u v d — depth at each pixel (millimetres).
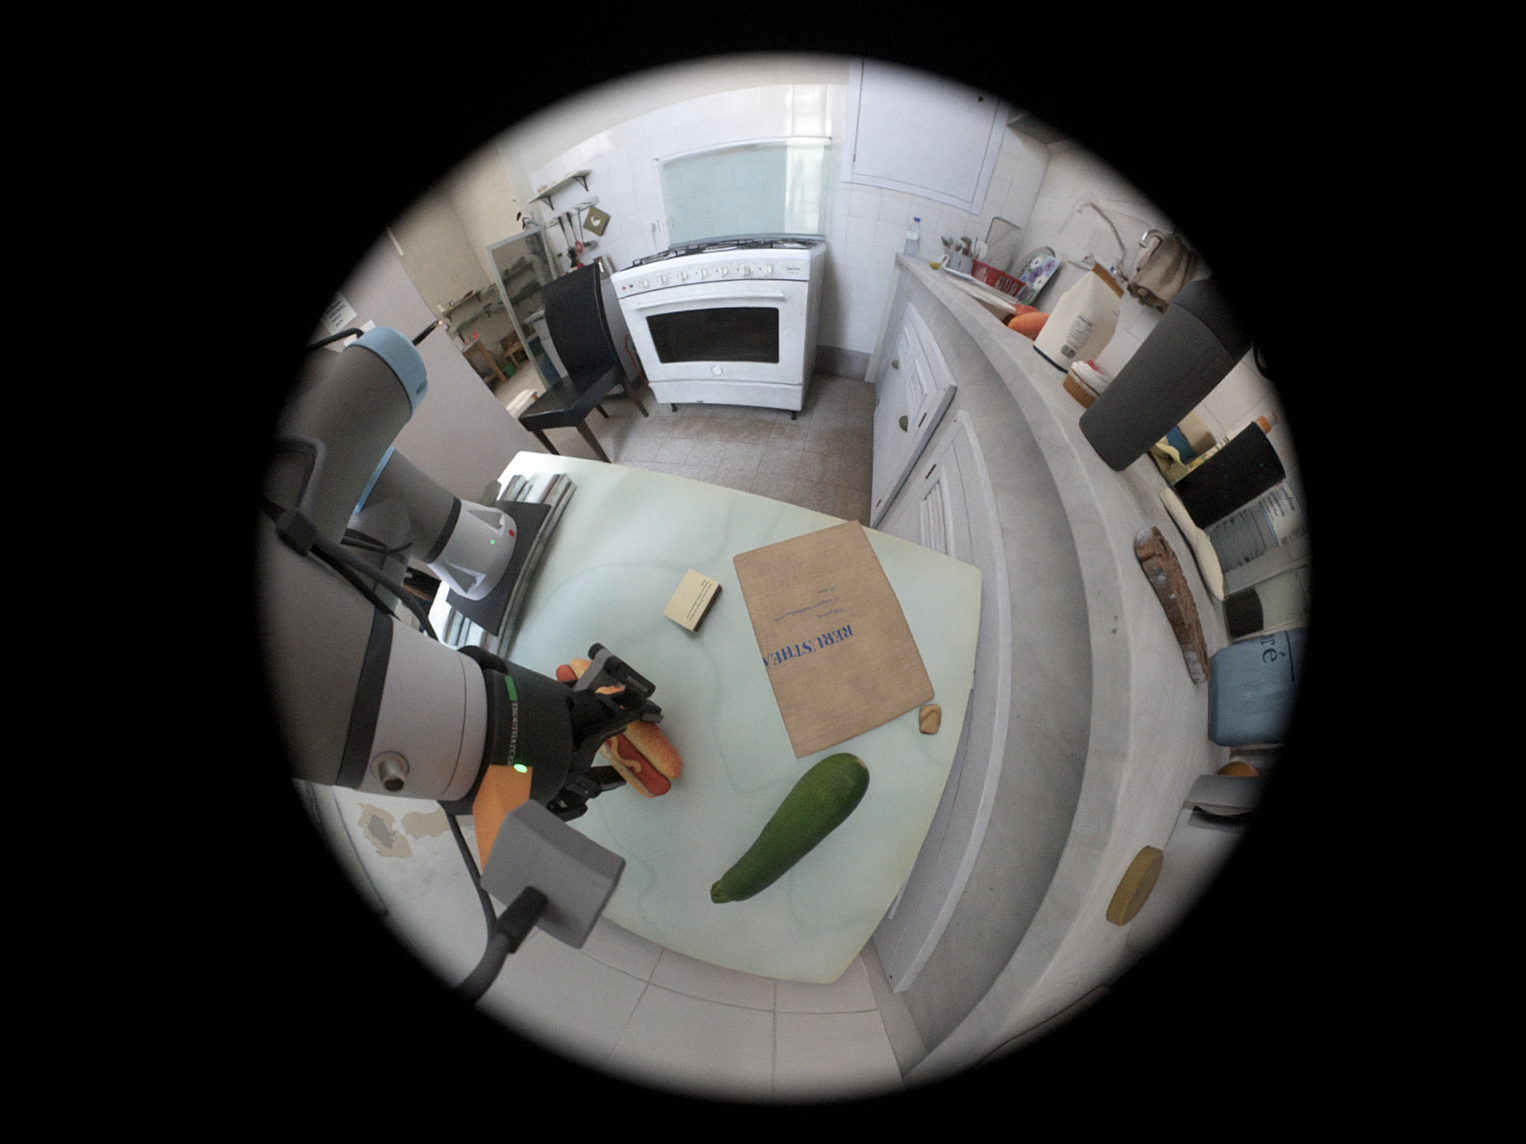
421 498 116
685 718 220
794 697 224
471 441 516
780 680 229
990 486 305
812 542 277
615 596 260
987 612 265
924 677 228
